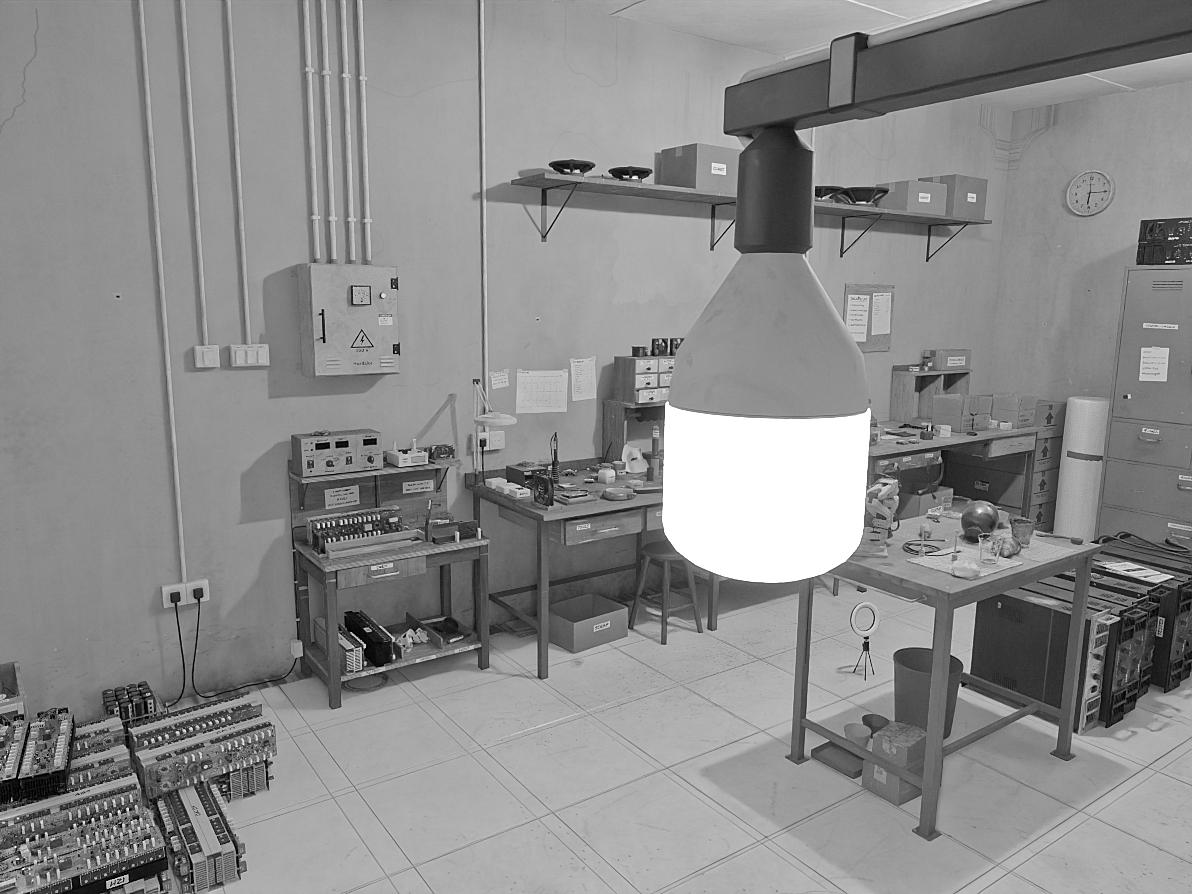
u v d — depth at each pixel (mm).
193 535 3620
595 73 4404
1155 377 5466
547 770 3158
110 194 3268
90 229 3248
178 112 3358
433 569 4293
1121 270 6026
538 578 3843
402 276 3976
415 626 4119
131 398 3411
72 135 3172
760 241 467
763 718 3567
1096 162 6095
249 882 2541
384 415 4026
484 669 4007
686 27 4602
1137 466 5601
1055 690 3517
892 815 2903
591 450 4744
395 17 3783
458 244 4112
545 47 4221
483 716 3560
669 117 4713
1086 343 6263
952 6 4213
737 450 453
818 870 2620
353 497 3971
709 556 473
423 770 3150
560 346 4527
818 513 456
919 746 3002
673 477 488
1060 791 3056
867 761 3044
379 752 3271
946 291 6402
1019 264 6614
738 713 3608
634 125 4589
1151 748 3358
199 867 2478
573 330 4559
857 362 465
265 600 3835
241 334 3611
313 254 3732
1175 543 4409
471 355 4238
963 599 2708
